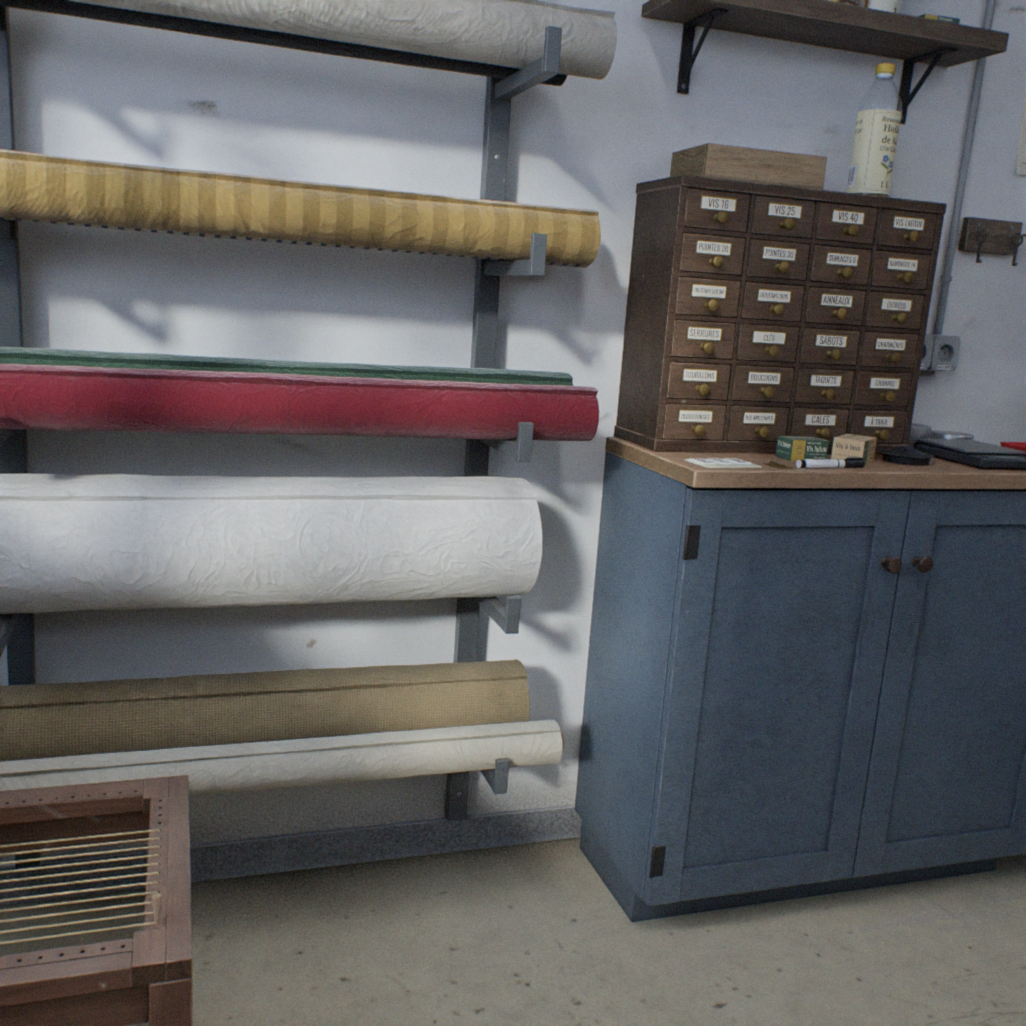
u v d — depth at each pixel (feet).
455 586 5.674
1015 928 6.582
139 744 5.472
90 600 5.080
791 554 5.839
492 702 6.089
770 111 6.515
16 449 5.423
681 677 5.767
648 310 6.093
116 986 3.440
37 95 5.234
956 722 6.534
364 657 6.494
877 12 6.030
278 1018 5.326
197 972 5.634
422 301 6.091
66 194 4.621
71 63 5.249
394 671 6.047
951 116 6.936
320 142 5.709
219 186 4.830
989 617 6.418
